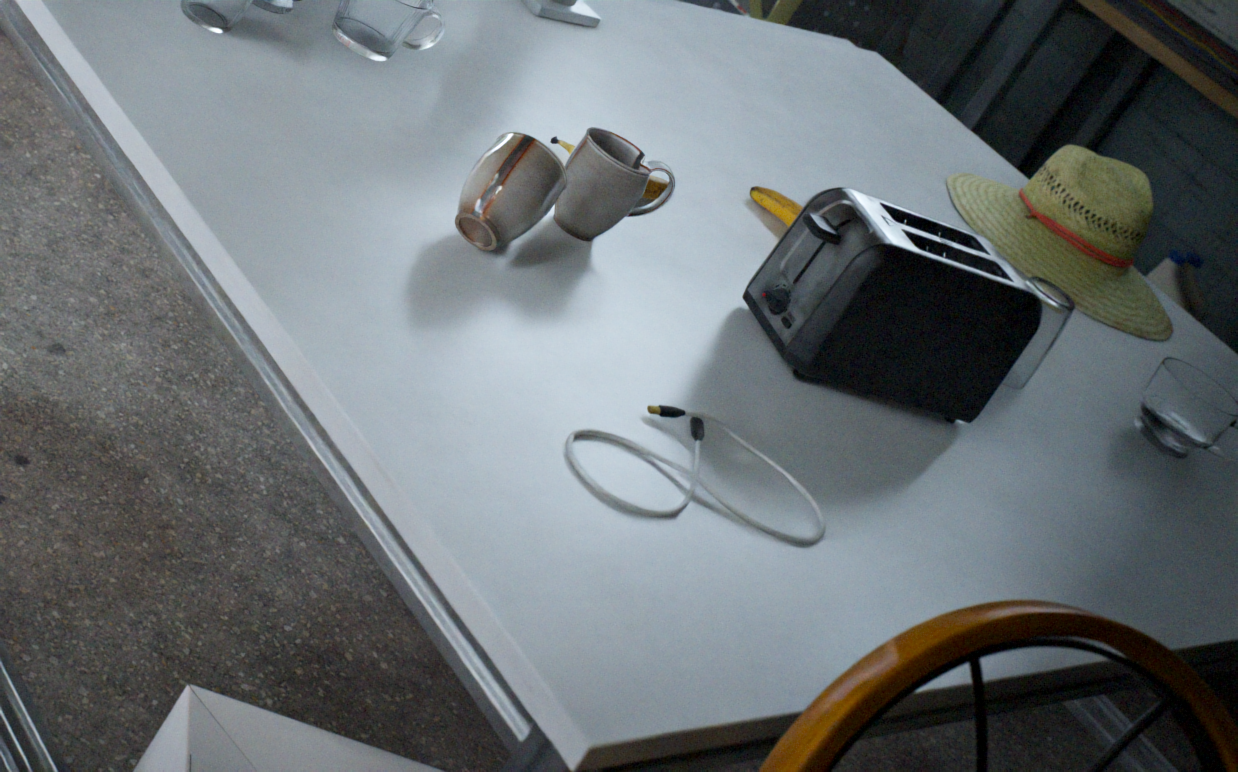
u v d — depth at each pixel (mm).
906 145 3119
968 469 2150
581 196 2136
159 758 1992
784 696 1584
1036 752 3301
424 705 2628
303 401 1679
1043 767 3271
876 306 2101
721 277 2276
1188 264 4563
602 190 2126
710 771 2812
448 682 2695
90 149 1944
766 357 2143
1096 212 2893
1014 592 1947
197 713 1981
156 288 3203
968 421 2224
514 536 1593
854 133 3035
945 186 3030
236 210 1839
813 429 2044
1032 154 5234
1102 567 2100
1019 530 2078
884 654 1384
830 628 1712
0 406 2735
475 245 2021
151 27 2099
